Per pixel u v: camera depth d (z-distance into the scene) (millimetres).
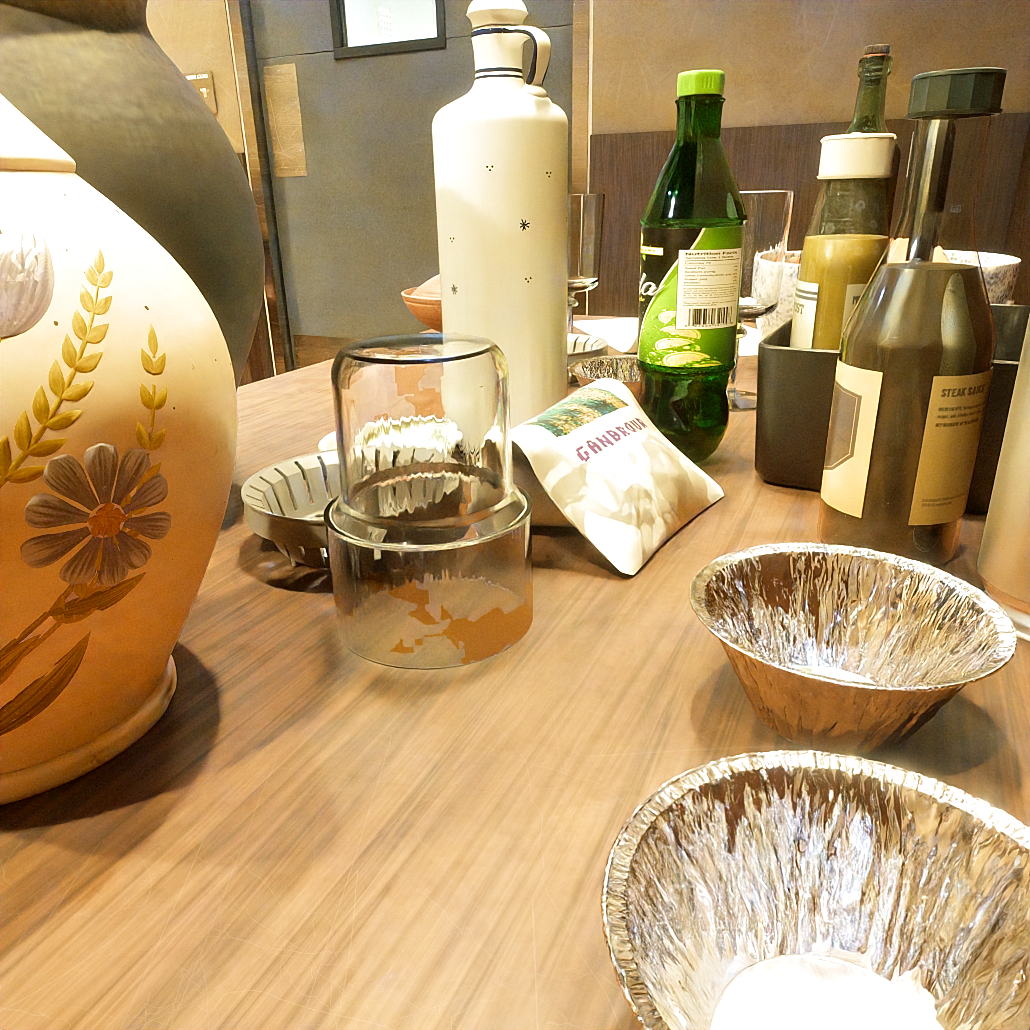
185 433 227
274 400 725
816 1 1733
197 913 207
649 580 376
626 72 1939
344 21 2265
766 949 191
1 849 229
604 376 663
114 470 206
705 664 309
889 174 445
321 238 2503
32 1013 182
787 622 306
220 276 397
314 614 353
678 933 176
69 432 195
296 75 2349
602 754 261
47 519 197
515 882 214
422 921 203
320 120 2366
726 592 295
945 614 278
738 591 300
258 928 202
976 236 1746
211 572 395
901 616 292
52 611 209
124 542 216
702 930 183
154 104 368
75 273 203
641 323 511
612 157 2008
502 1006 181
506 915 204
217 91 2435
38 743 241
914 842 185
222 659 320
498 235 489
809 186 1848
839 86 1768
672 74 1898
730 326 497
